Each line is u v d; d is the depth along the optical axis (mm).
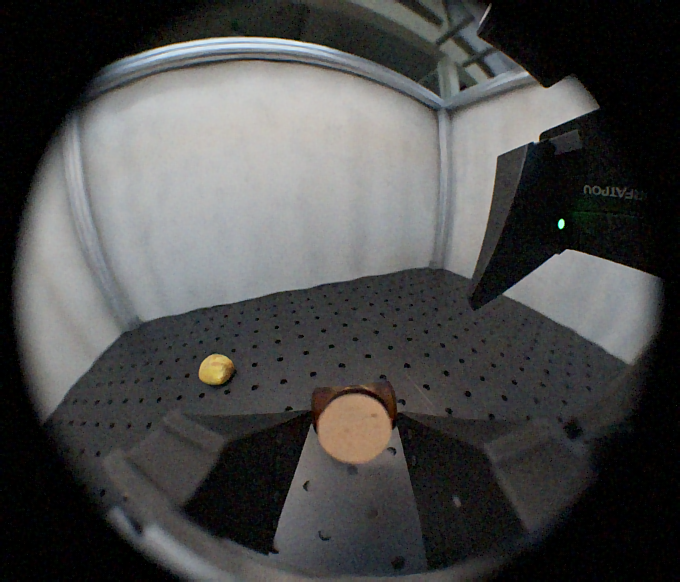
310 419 97
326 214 487
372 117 376
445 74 350
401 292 504
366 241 579
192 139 237
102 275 211
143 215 256
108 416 88
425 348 285
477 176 431
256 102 250
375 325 363
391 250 625
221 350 288
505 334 276
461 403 171
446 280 585
